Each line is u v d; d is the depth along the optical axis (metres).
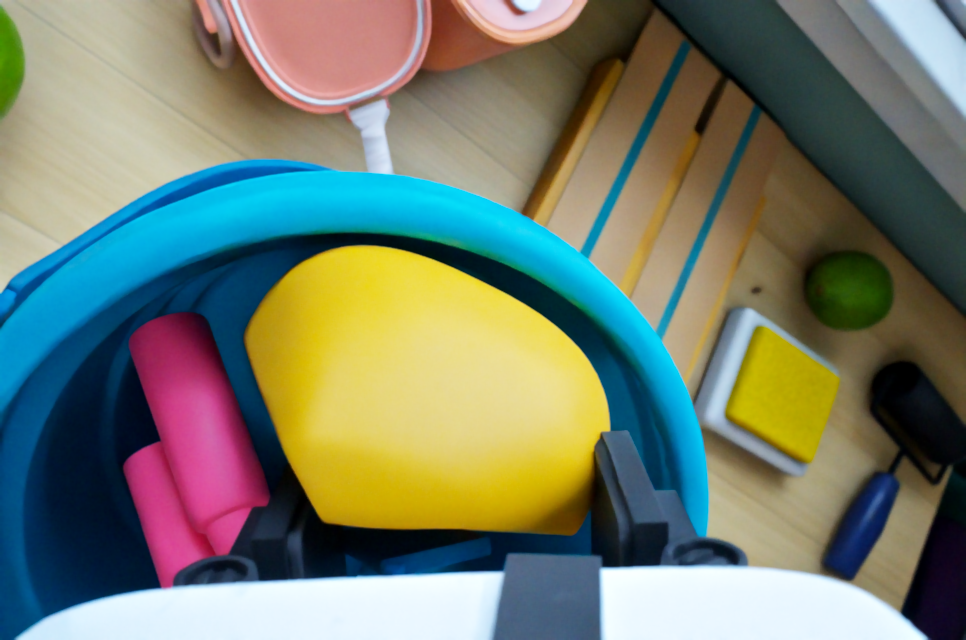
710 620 0.091
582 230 0.584
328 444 0.137
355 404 0.141
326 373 0.144
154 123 0.470
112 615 0.097
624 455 0.160
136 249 0.181
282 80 0.458
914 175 0.685
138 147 0.466
